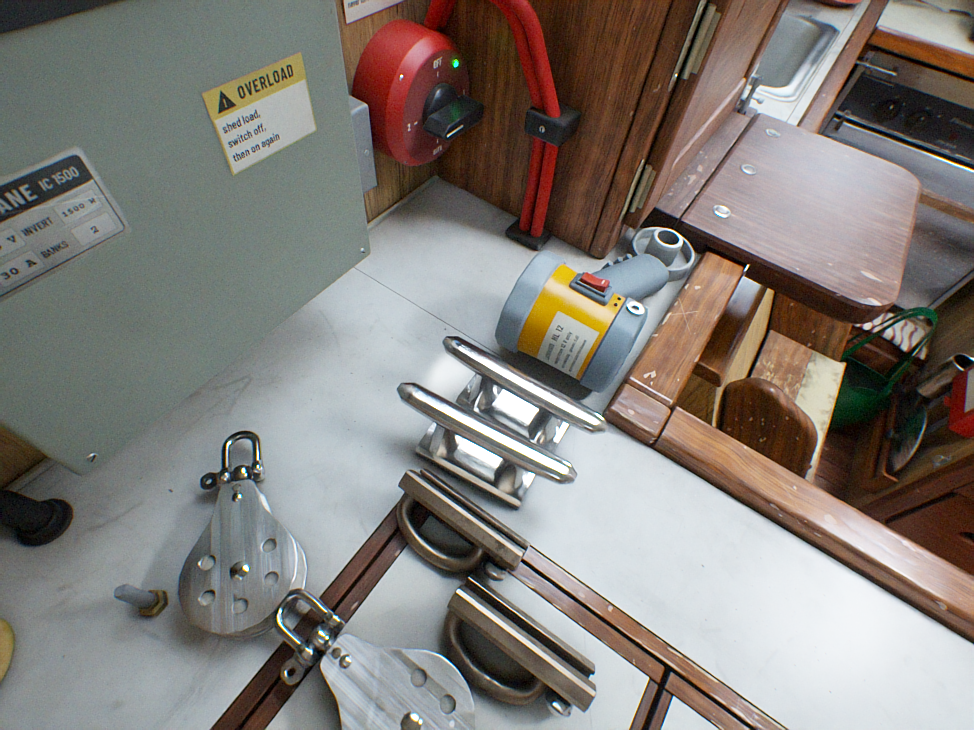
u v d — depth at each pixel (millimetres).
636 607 358
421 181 608
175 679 309
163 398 312
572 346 410
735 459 416
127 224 238
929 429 1194
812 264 546
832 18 1097
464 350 406
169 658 315
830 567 388
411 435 420
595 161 488
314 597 326
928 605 371
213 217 276
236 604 312
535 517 389
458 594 311
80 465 286
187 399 420
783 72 1134
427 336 482
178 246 267
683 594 366
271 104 270
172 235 261
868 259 560
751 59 658
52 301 228
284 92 273
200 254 281
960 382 1169
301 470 393
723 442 424
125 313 261
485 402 424
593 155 485
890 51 1067
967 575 377
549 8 419
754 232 569
